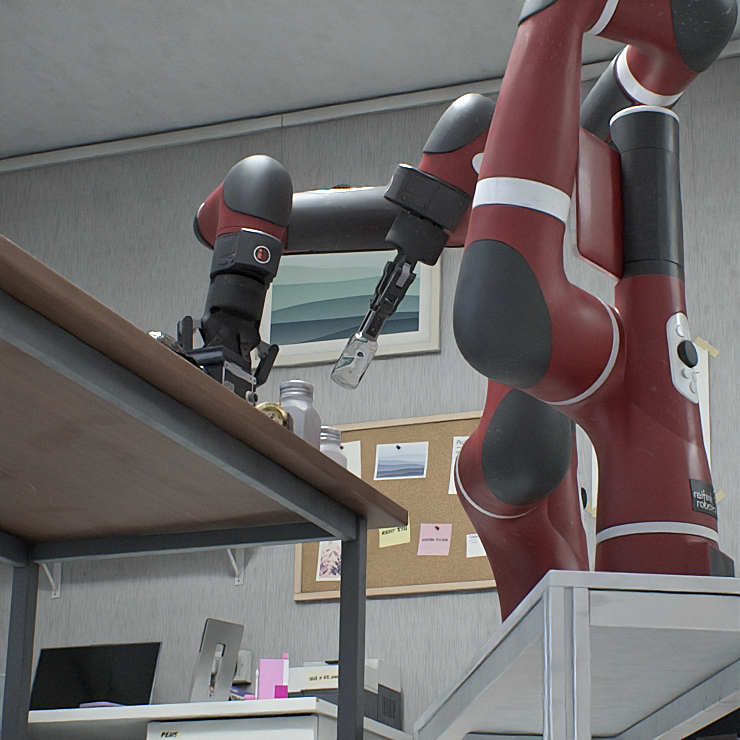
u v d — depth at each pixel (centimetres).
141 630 480.6
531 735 294.4
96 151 527.2
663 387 223.7
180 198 514.8
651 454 220.0
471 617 450.4
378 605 459.7
